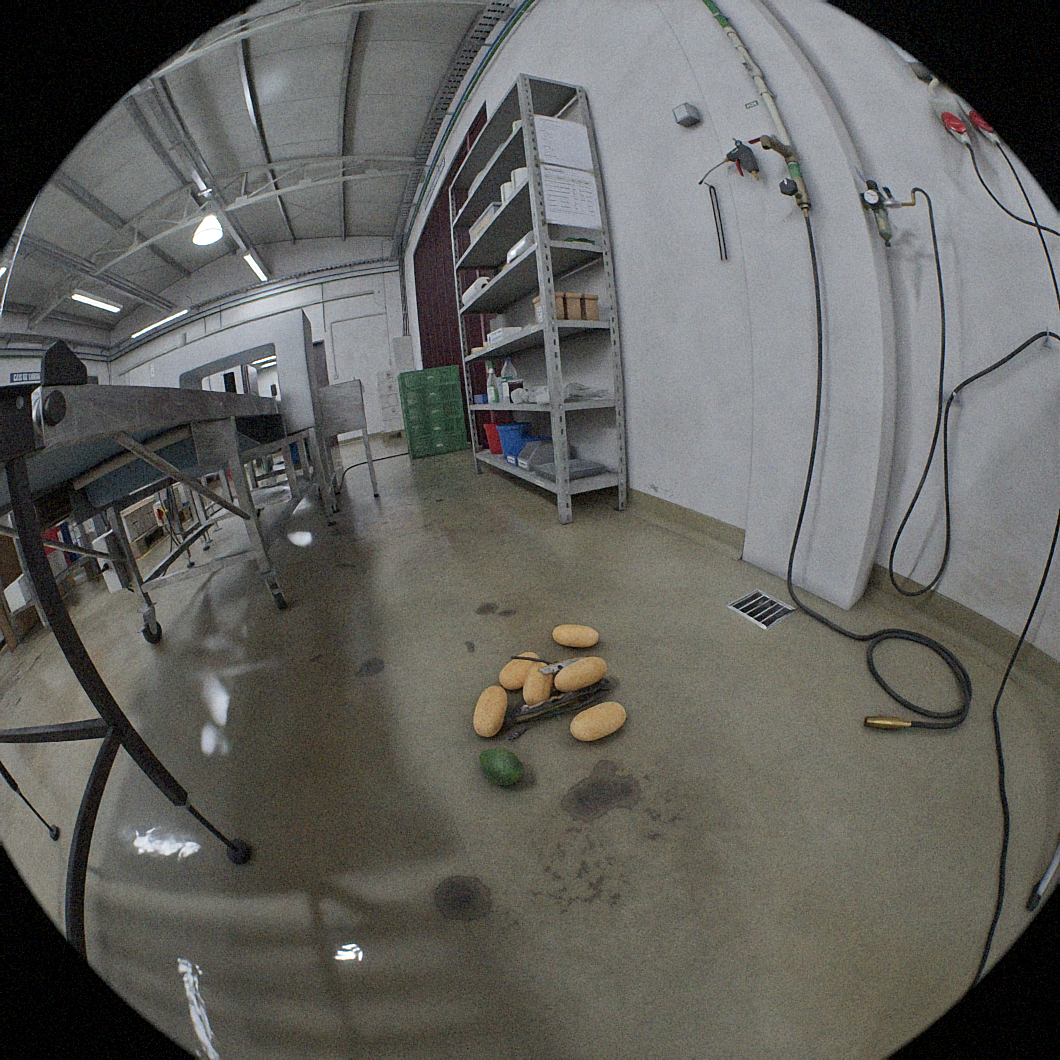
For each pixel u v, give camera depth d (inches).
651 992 8.31
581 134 38.29
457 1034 6.40
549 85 32.79
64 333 76.96
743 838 15.39
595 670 27.32
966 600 22.00
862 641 27.76
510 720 26.05
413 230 183.96
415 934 11.79
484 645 35.29
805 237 23.30
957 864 6.36
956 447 20.80
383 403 238.45
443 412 159.56
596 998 8.45
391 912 12.85
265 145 78.15
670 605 38.49
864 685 23.05
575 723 23.69
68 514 19.80
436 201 131.28
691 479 51.72
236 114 42.72
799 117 13.77
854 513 29.90
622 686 28.76
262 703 27.57
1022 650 14.49
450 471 113.93
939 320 17.62
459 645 35.52
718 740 22.40
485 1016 7.60
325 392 79.96
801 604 34.04
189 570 36.76
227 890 10.92
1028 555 14.20
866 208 16.09
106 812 10.73
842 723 20.59
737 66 13.07
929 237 13.52
